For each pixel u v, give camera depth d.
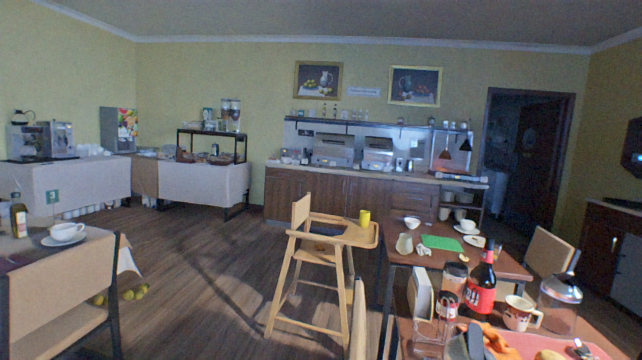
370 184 3.232
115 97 4.112
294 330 1.737
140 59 4.397
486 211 5.239
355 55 3.746
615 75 2.833
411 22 3.042
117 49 4.050
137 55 4.399
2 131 2.770
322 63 3.820
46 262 0.816
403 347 0.728
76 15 3.379
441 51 3.531
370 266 2.695
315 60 3.858
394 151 3.789
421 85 3.620
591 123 3.119
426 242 1.504
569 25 2.672
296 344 1.619
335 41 3.766
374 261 2.810
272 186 3.471
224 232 3.242
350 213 3.318
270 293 2.117
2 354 0.742
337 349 1.605
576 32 2.810
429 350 0.722
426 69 3.571
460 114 3.575
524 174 4.069
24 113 2.847
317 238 1.522
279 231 3.431
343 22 3.221
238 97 4.140
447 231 1.720
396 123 3.746
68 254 0.883
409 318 0.853
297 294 2.135
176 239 2.924
